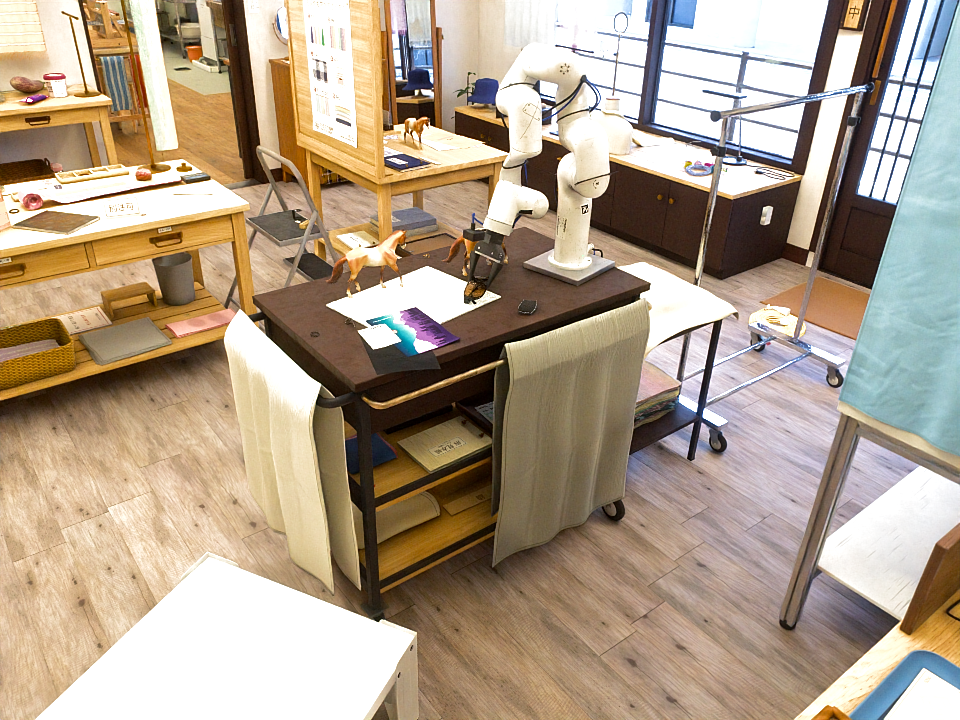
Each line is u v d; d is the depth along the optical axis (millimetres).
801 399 3267
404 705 1800
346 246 4004
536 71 1942
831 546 2164
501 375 1954
